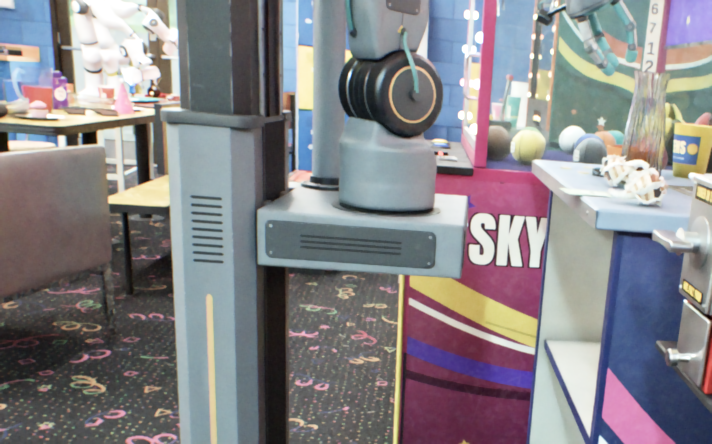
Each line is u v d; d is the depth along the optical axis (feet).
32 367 8.436
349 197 3.659
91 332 9.635
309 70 22.667
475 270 6.275
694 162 5.388
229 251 3.464
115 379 8.335
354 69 3.600
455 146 7.836
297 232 3.503
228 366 3.616
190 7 3.209
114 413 7.556
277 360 4.092
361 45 3.527
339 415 7.987
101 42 18.612
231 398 3.662
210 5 3.213
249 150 3.406
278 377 4.139
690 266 2.927
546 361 6.086
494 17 5.737
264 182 3.602
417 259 3.586
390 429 7.783
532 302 6.428
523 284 6.371
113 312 9.484
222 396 3.656
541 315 5.972
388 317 11.368
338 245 3.536
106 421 7.379
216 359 3.602
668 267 3.795
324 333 10.417
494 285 6.336
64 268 8.444
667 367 3.953
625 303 3.816
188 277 3.481
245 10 3.275
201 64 3.276
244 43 3.307
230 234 3.442
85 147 8.628
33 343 9.107
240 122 3.308
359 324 10.927
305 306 11.510
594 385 5.173
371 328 10.806
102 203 8.976
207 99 3.317
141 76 16.803
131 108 12.851
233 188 3.393
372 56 3.502
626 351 3.892
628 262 3.756
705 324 2.808
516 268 6.322
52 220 8.162
